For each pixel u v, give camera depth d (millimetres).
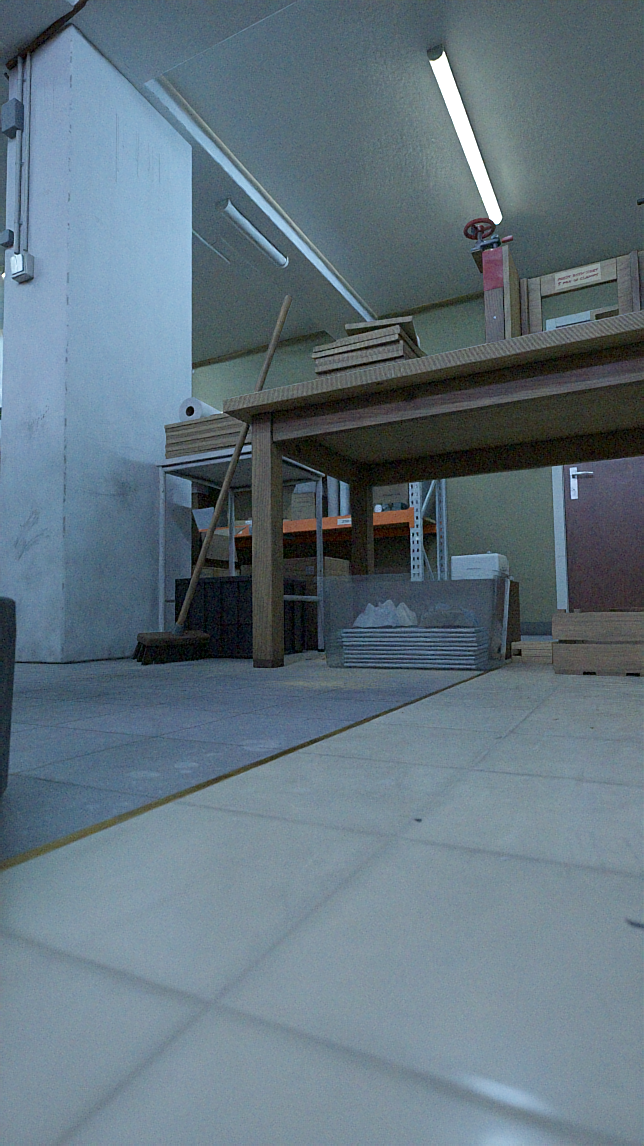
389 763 619
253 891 335
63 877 357
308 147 2963
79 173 2201
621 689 1177
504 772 577
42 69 2259
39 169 2235
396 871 358
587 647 1452
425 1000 238
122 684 1396
